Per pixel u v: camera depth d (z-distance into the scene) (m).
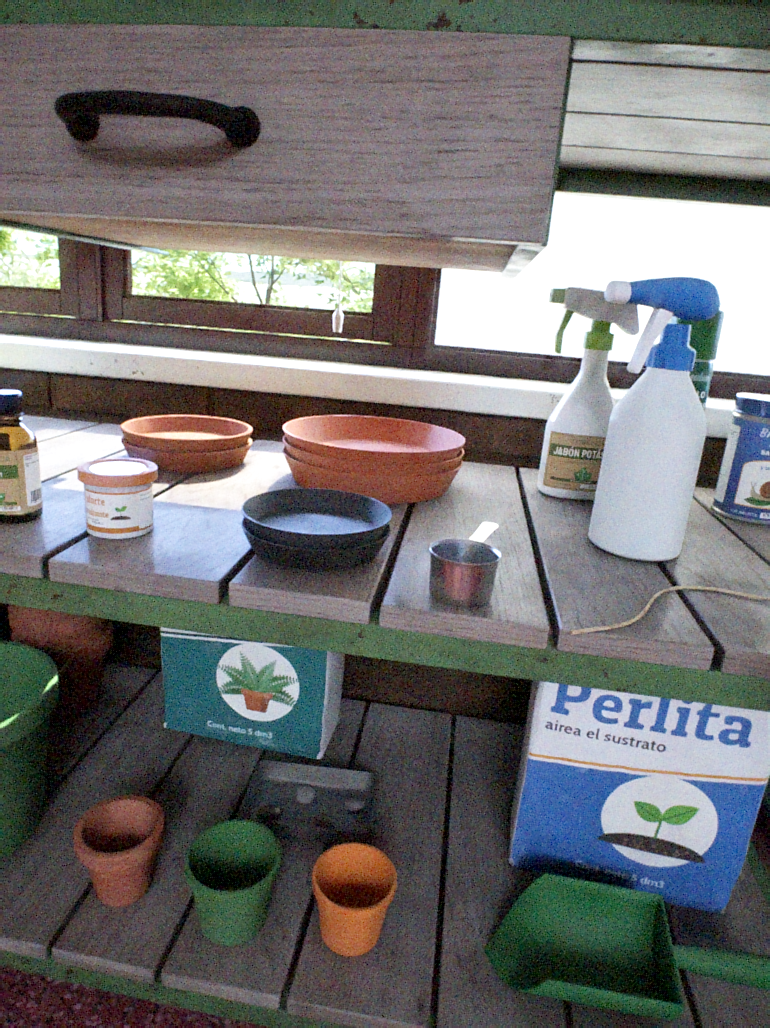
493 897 0.679
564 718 0.649
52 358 0.950
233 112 0.340
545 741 0.663
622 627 0.432
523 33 0.334
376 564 0.504
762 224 0.899
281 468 0.763
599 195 0.744
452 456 0.680
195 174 0.370
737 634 0.434
